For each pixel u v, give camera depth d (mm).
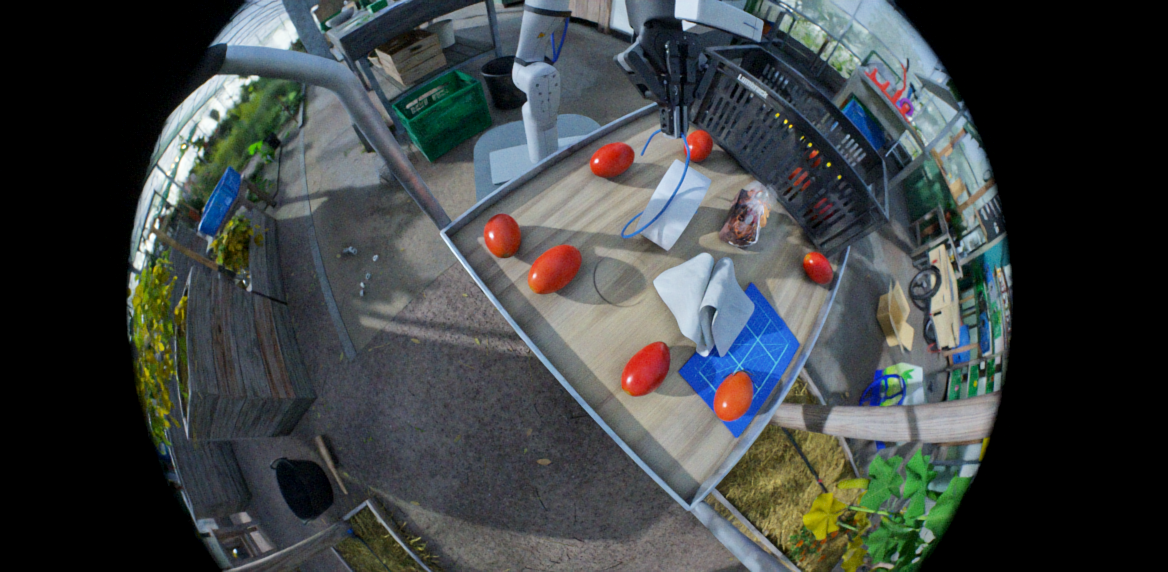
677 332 316
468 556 687
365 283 979
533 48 423
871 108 571
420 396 863
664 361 272
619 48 1531
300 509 547
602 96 1298
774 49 2092
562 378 284
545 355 308
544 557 701
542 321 319
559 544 721
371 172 1157
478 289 974
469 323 940
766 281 336
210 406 248
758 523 665
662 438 282
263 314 715
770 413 270
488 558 690
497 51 1181
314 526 617
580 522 749
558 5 303
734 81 276
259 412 511
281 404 625
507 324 941
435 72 1065
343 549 571
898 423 198
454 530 721
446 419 845
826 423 413
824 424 419
